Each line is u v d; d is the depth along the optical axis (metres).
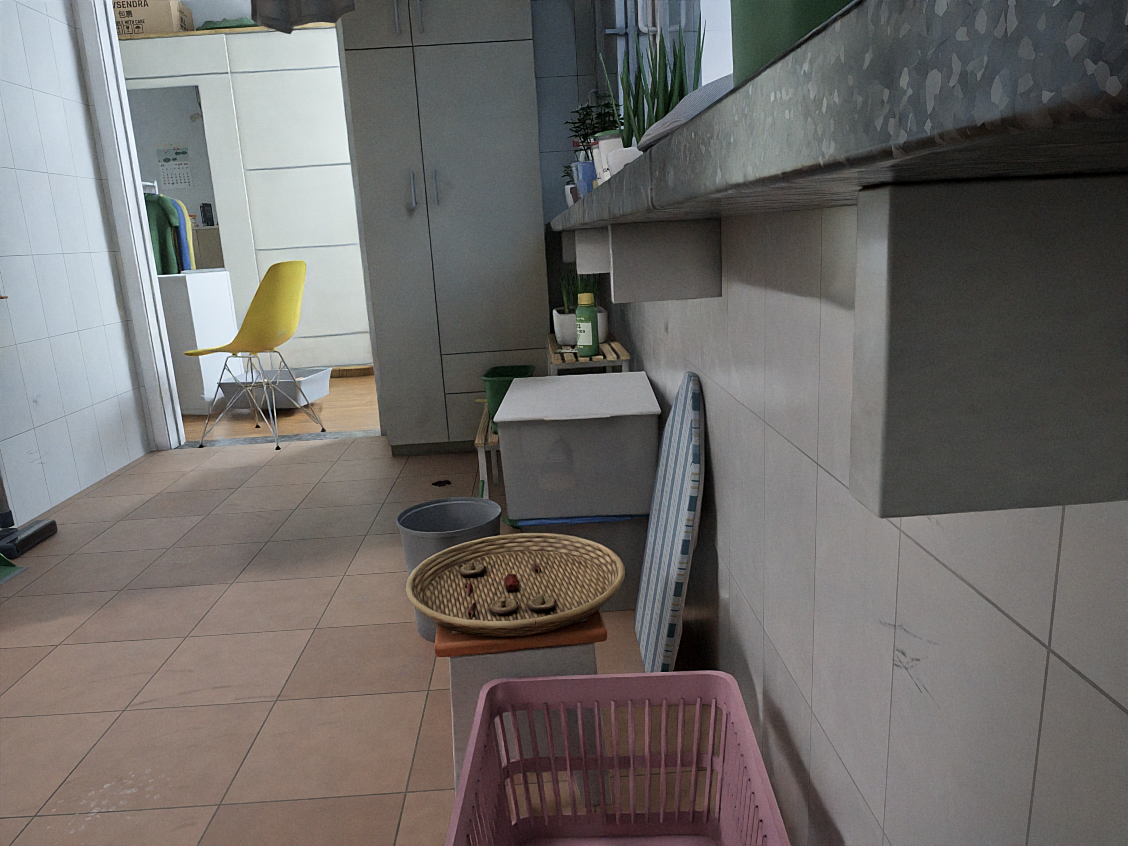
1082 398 0.287
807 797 0.967
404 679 1.617
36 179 2.917
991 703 0.538
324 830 1.206
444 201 3.034
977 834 0.566
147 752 1.420
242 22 4.920
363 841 1.179
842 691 0.825
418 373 3.188
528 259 3.099
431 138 2.978
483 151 2.996
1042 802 0.485
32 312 2.850
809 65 0.197
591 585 1.286
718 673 1.112
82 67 3.267
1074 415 0.289
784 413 0.964
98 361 3.269
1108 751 0.423
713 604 1.470
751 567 1.172
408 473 3.066
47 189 2.982
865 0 0.163
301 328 5.321
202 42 4.855
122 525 2.655
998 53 0.118
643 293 1.239
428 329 3.148
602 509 1.829
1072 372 0.285
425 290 3.111
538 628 1.133
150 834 1.215
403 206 3.032
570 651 1.159
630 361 2.546
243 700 1.572
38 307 2.887
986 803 0.552
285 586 2.099
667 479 1.563
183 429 3.799
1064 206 0.271
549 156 3.428
